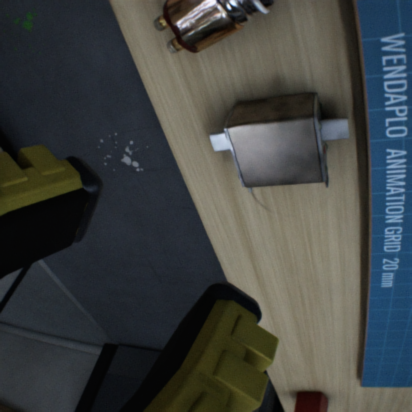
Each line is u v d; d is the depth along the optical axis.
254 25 0.181
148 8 0.188
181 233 1.599
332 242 0.274
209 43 0.170
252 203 0.268
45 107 1.306
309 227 0.269
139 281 1.984
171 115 0.234
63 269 2.152
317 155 0.191
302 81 0.195
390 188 0.212
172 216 1.538
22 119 1.379
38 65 1.181
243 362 0.065
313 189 0.244
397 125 0.183
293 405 0.557
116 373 2.550
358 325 0.343
